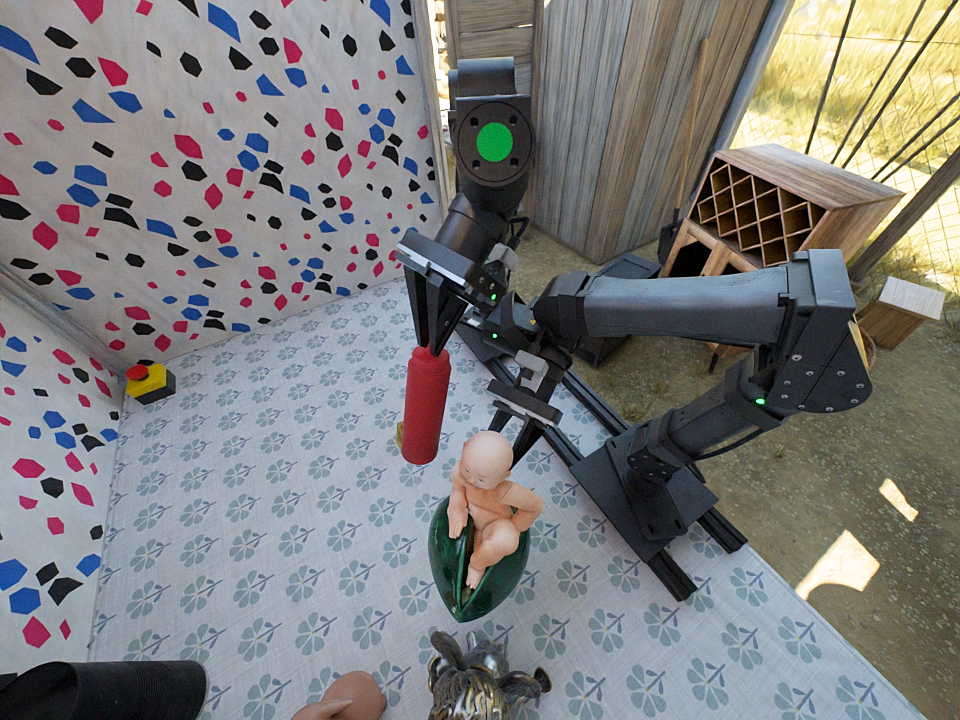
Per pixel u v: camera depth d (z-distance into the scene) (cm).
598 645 50.1
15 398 58.9
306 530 62.2
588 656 49.3
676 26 164.7
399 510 63.9
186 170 70.2
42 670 36.2
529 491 42.5
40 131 57.9
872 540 131.2
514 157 24.6
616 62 181.1
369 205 93.4
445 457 70.5
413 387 40.4
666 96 188.7
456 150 24.6
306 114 74.4
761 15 189.4
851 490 143.7
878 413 167.0
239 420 78.5
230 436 75.8
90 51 55.5
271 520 63.6
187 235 77.0
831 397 29.7
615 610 52.7
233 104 67.7
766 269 30.6
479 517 42.7
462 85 29.4
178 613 54.7
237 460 71.9
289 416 78.7
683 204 267.5
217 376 87.6
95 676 36.3
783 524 136.1
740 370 37.6
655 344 202.8
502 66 29.3
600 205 230.9
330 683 48.5
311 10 65.1
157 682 42.0
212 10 59.2
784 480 147.5
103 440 72.3
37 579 49.8
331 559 58.9
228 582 57.2
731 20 180.4
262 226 83.5
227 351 93.5
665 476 52.0
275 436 75.4
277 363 89.8
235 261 85.3
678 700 46.1
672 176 237.4
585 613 52.6
